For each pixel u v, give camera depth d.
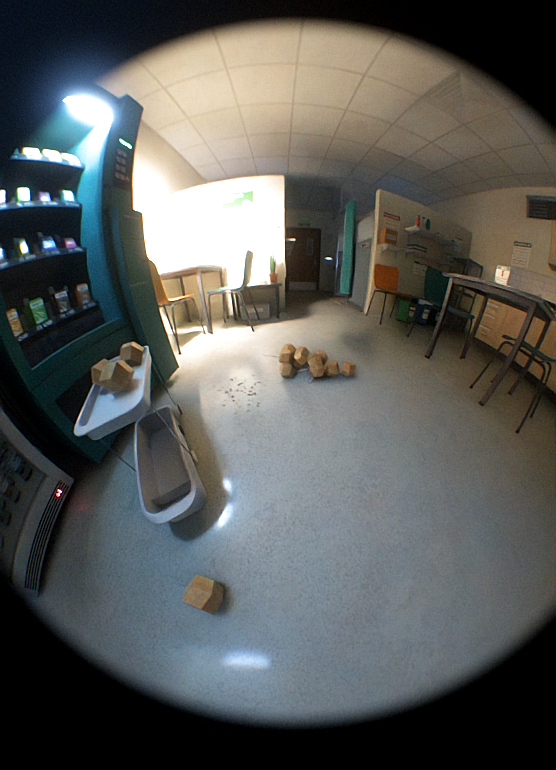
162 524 0.289
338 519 0.357
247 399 0.786
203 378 0.929
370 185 1.998
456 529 0.245
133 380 0.363
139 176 0.562
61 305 0.269
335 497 0.414
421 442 0.548
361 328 1.757
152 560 0.189
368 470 0.481
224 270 1.864
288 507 0.392
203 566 0.223
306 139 0.967
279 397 0.803
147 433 0.526
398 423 0.645
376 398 0.790
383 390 0.842
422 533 0.274
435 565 0.182
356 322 1.961
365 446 0.564
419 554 0.226
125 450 0.465
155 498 0.308
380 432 0.613
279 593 0.191
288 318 2.032
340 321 1.962
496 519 0.201
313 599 0.177
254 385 0.881
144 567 0.162
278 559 0.267
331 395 0.815
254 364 1.068
